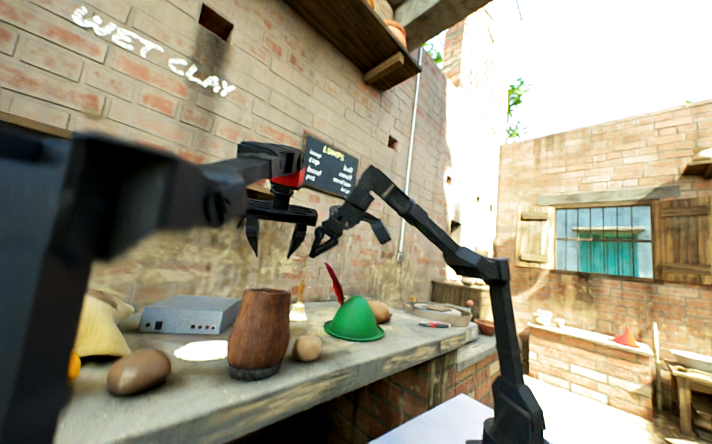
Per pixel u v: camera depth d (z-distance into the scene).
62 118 0.773
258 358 0.511
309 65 1.410
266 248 1.213
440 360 1.038
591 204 3.006
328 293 1.479
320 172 1.431
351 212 0.501
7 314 0.101
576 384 2.467
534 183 3.449
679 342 2.406
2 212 0.104
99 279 0.820
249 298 0.536
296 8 1.326
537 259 3.157
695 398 2.290
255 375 0.514
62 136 0.644
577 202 3.095
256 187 0.986
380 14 1.856
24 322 0.101
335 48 1.545
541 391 2.412
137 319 0.804
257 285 1.181
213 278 1.051
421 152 2.253
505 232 3.584
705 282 2.271
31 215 0.104
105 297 0.617
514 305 3.349
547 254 3.140
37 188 0.105
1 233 0.103
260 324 0.521
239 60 1.141
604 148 3.022
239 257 1.124
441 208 2.506
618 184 2.882
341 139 1.568
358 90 1.682
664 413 2.304
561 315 3.009
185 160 0.138
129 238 0.125
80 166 0.109
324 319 1.042
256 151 0.353
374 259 1.779
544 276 3.184
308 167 1.374
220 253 1.068
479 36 3.282
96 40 0.828
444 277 2.531
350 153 1.621
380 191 0.481
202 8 1.073
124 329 0.713
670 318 2.466
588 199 3.030
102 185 0.119
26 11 0.727
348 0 1.253
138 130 0.896
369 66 1.652
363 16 1.324
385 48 1.501
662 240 2.536
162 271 0.932
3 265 0.103
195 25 1.024
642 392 2.185
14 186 0.105
